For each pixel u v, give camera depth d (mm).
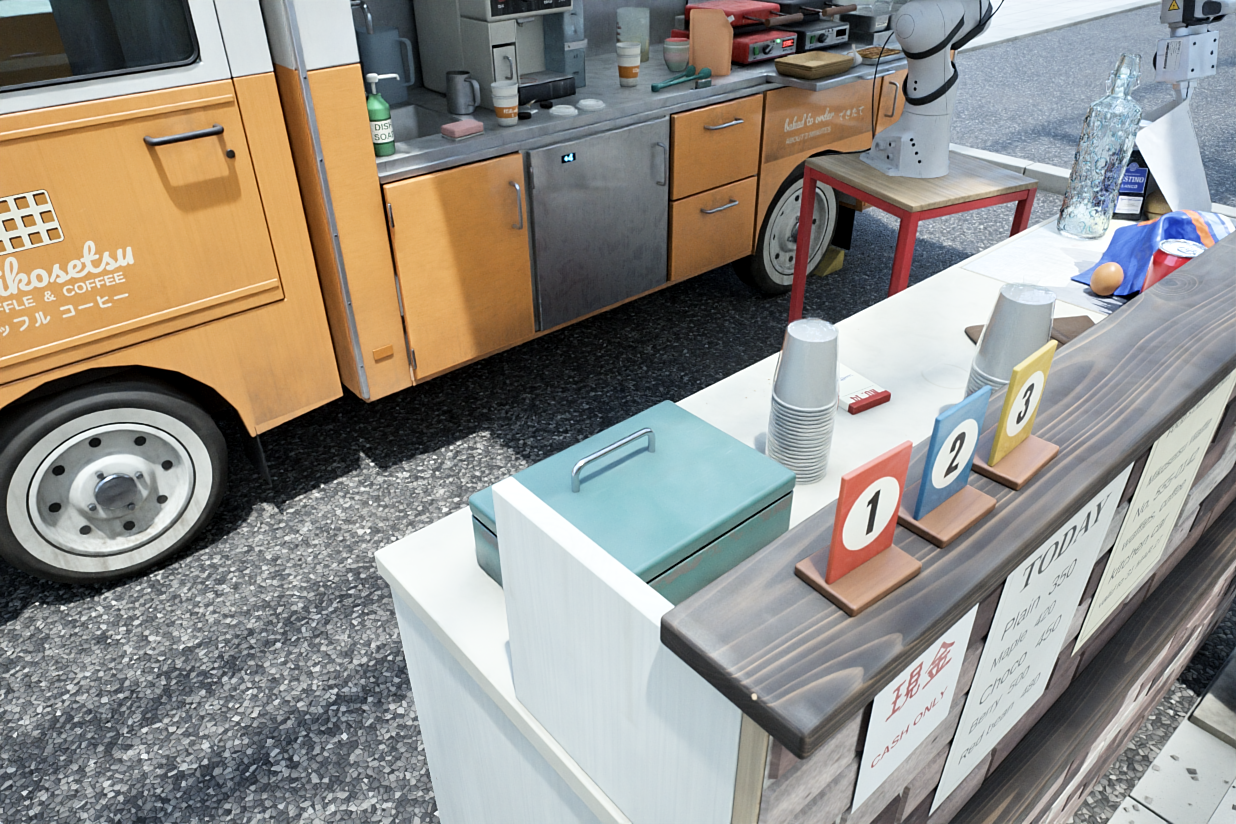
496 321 2459
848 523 464
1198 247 1253
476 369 3028
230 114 1836
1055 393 663
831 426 953
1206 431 884
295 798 1645
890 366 1201
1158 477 818
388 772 1691
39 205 1675
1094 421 630
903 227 1902
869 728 544
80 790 1666
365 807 1624
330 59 1880
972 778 825
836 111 3099
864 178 2022
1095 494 583
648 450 887
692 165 2722
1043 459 579
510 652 779
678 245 2830
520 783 814
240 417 2153
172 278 1894
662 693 527
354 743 1750
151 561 2147
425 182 2133
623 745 599
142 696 1858
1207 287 819
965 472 544
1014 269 1470
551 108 2483
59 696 1860
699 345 3140
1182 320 762
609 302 2728
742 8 2925
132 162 1751
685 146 2668
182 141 1762
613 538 775
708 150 2741
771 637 461
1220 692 1781
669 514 802
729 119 2747
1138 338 735
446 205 2198
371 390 2299
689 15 3019
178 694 1862
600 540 773
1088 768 1409
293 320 2126
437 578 862
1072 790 1388
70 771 1702
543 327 2587
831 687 433
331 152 1966
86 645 1982
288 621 2033
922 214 1885
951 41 1866
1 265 1675
